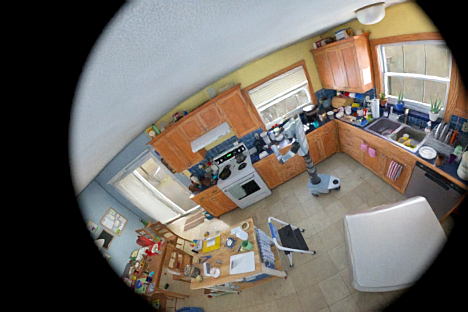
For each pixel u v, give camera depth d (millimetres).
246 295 1342
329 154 2749
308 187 2303
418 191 1170
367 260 660
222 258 1160
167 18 198
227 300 1325
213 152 2669
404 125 1451
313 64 2413
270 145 2036
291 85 2460
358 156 2221
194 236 2577
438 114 977
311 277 1303
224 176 2385
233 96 2036
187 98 2072
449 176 724
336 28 1760
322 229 1769
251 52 1206
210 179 2378
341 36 1579
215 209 2613
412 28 821
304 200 2312
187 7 202
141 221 2653
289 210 2277
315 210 2066
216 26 366
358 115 2103
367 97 2011
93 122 328
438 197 894
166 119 2145
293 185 2703
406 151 1180
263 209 2527
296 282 1315
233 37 557
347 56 1632
